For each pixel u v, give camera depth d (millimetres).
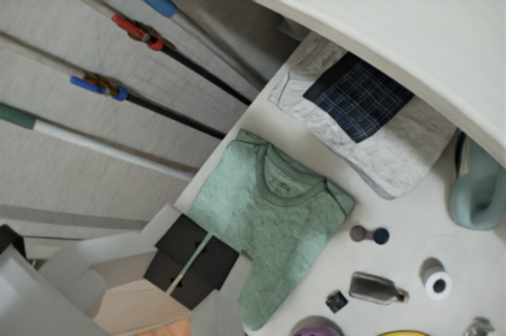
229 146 649
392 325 469
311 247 544
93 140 668
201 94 872
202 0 662
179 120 817
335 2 105
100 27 543
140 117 775
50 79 535
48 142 620
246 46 861
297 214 572
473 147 327
